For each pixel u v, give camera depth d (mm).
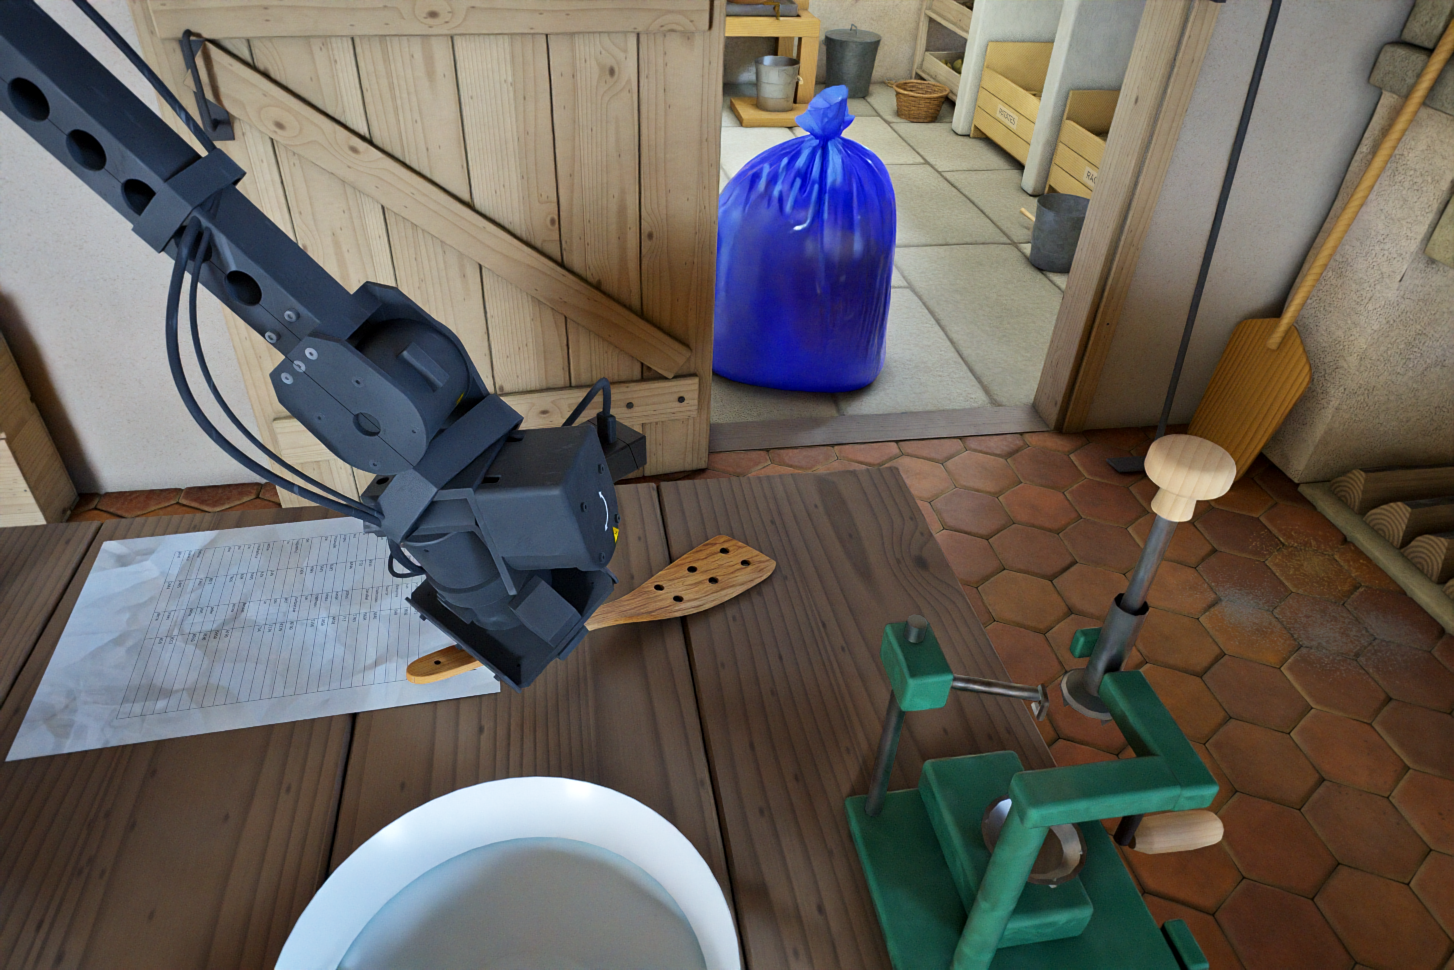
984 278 3044
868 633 694
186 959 486
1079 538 1998
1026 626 1784
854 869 543
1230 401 2160
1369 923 1334
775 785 586
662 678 651
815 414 2347
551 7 1473
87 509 1946
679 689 644
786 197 2163
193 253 443
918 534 788
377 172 1548
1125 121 1943
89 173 414
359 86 1485
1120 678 392
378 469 472
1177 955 502
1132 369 2253
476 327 1779
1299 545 2014
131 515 1934
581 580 577
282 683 633
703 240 1799
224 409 426
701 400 2017
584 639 677
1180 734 370
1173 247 2066
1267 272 2148
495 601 540
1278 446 2233
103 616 674
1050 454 2248
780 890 530
